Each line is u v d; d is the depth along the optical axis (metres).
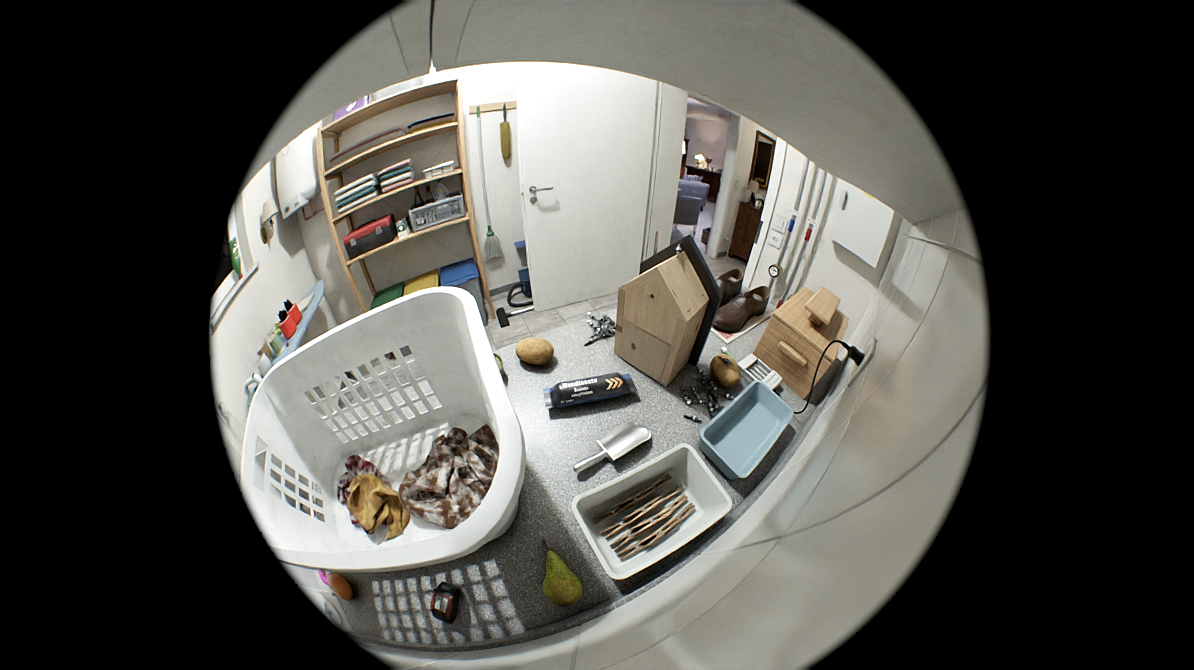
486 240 2.002
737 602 0.086
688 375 0.599
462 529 0.132
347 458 0.322
